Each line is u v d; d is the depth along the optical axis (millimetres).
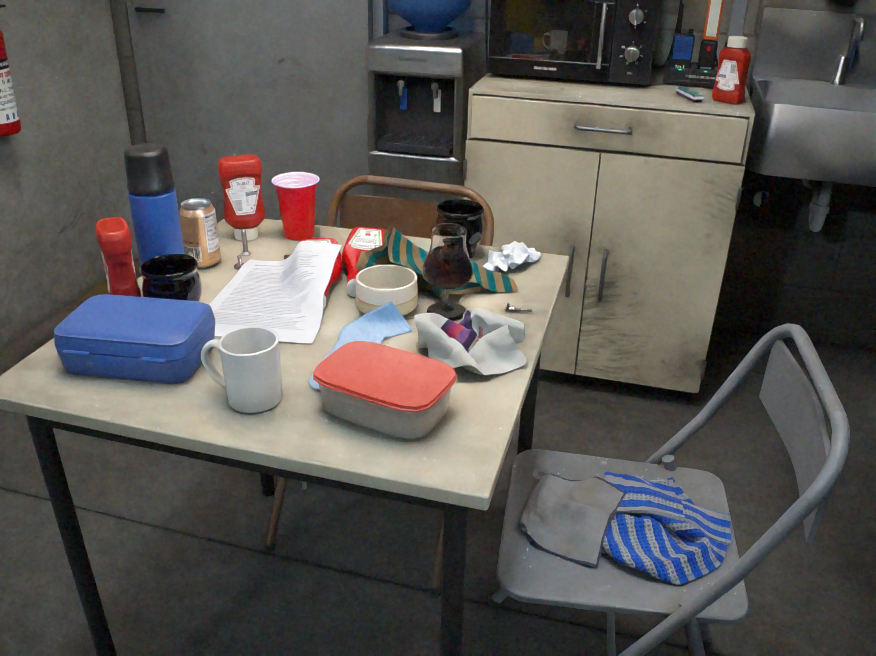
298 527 1937
